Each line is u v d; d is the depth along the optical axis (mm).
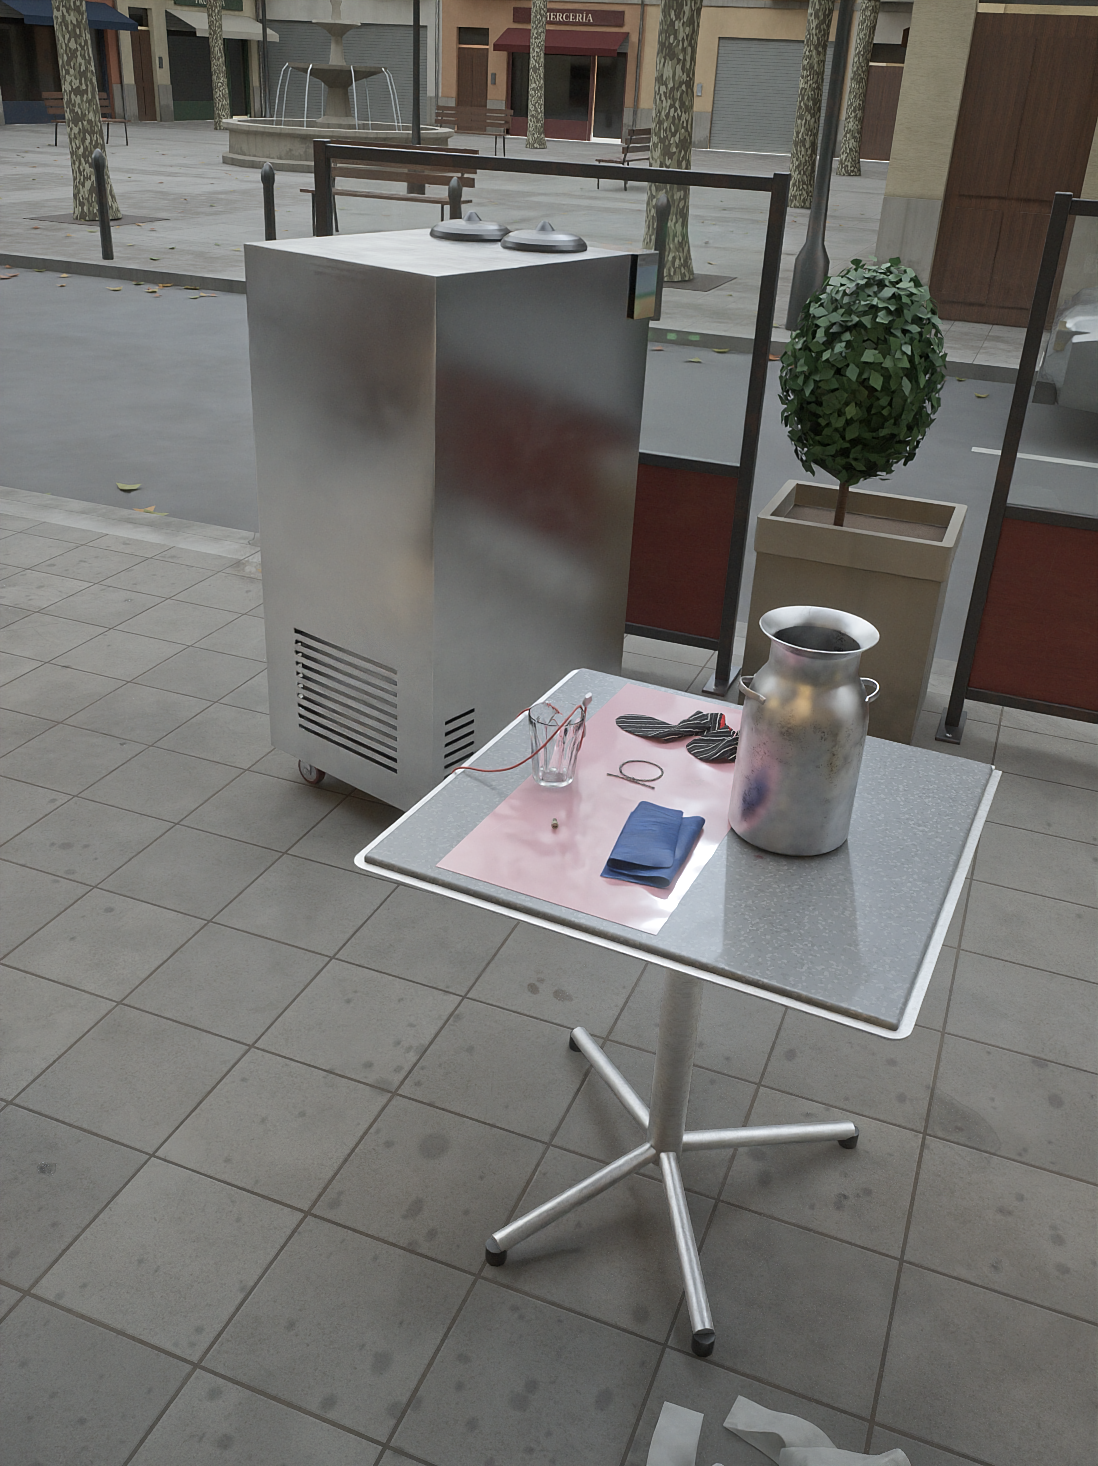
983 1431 1792
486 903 1620
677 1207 2024
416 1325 1902
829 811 1698
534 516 2898
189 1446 1721
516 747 1977
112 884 2874
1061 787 3477
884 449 3401
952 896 1682
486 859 1691
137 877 2903
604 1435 1761
